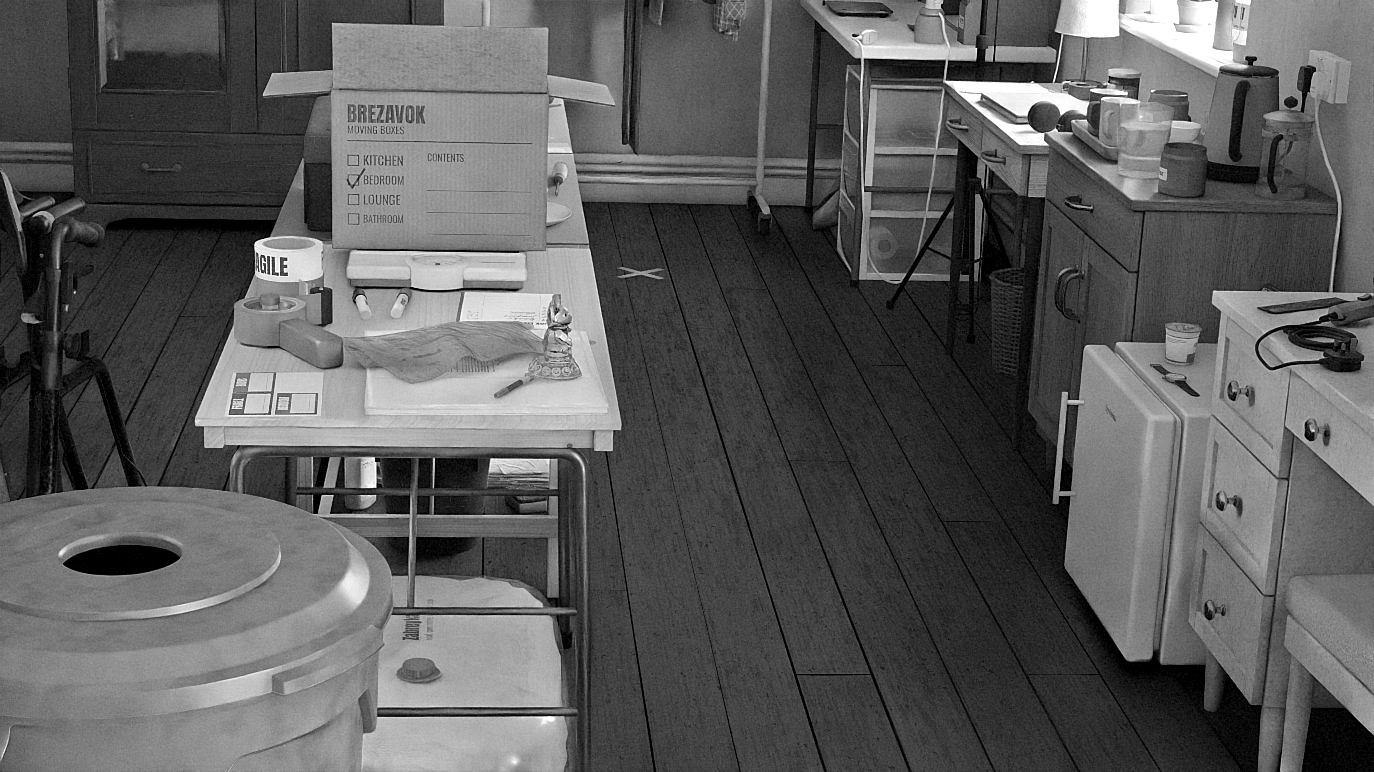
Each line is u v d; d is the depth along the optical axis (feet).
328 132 13.002
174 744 7.374
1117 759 12.359
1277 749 12.015
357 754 8.231
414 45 11.803
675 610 14.170
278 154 23.310
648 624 13.937
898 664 13.490
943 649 13.734
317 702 7.716
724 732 12.504
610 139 25.581
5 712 7.223
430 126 11.984
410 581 10.237
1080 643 13.921
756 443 17.469
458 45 11.826
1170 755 12.437
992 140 17.813
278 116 23.199
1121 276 14.604
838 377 19.292
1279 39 15.806
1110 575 13.633
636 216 25.103
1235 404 12.263
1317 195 14.609
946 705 12.955
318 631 7.723
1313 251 14.496
